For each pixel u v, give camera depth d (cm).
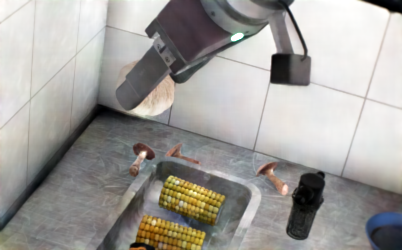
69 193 110.8
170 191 107.3
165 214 109.6
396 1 42.4
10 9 88.4
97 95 130.7
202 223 109.1
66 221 105.6
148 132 127.1
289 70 57.5
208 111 125.8
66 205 108.5
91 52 121.1
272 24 58.7
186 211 107.2
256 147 126.2
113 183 114.3
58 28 104.7
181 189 107.3
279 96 120.3
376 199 119.8
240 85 121.6
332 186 121.2
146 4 119.9
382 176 121.2
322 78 116.4
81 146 121.1
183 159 119.3
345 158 121.8
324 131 120.7
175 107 127.5
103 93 130.8
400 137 116.8
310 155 123.6
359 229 112.8
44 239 101.9
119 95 72.2
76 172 115.3
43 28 99.6
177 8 60.0
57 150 118.9
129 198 105.3
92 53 121.8
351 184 122.4
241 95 122.4
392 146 118.0
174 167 114.4
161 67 65.6
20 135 102.6
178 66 62.4
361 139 119.2
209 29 60.5
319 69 115.8
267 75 119.2
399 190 121.4
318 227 111.9
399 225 109.4
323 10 111.0
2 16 86.9
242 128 125.3
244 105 123.1
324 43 113.5
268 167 118.6
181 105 126.9
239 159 124.1
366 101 115.8
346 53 113.1
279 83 58.4
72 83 116.8
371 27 109.8
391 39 109.7
